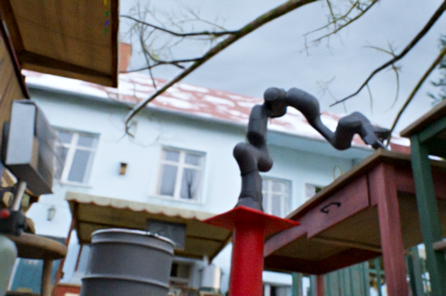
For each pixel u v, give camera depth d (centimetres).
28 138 114.5
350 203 168.8
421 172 138.2
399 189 150.2
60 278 641.4
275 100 215.2
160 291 293.5
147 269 289.2
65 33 315.5
